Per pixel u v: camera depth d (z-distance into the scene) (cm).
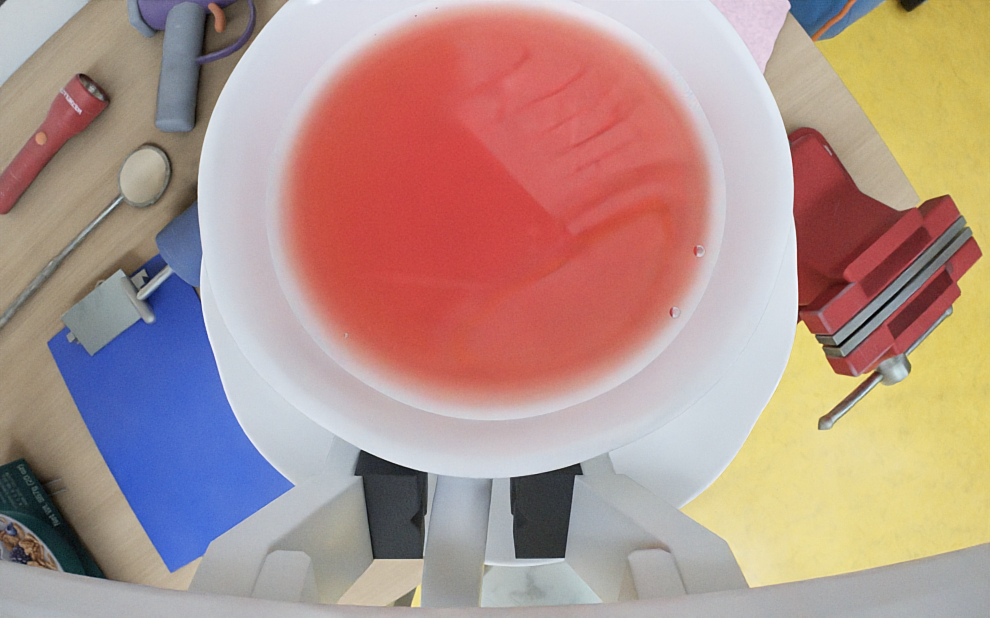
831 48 136.1
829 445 134.2
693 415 13.0
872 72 135.9
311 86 11.0
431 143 10.9
